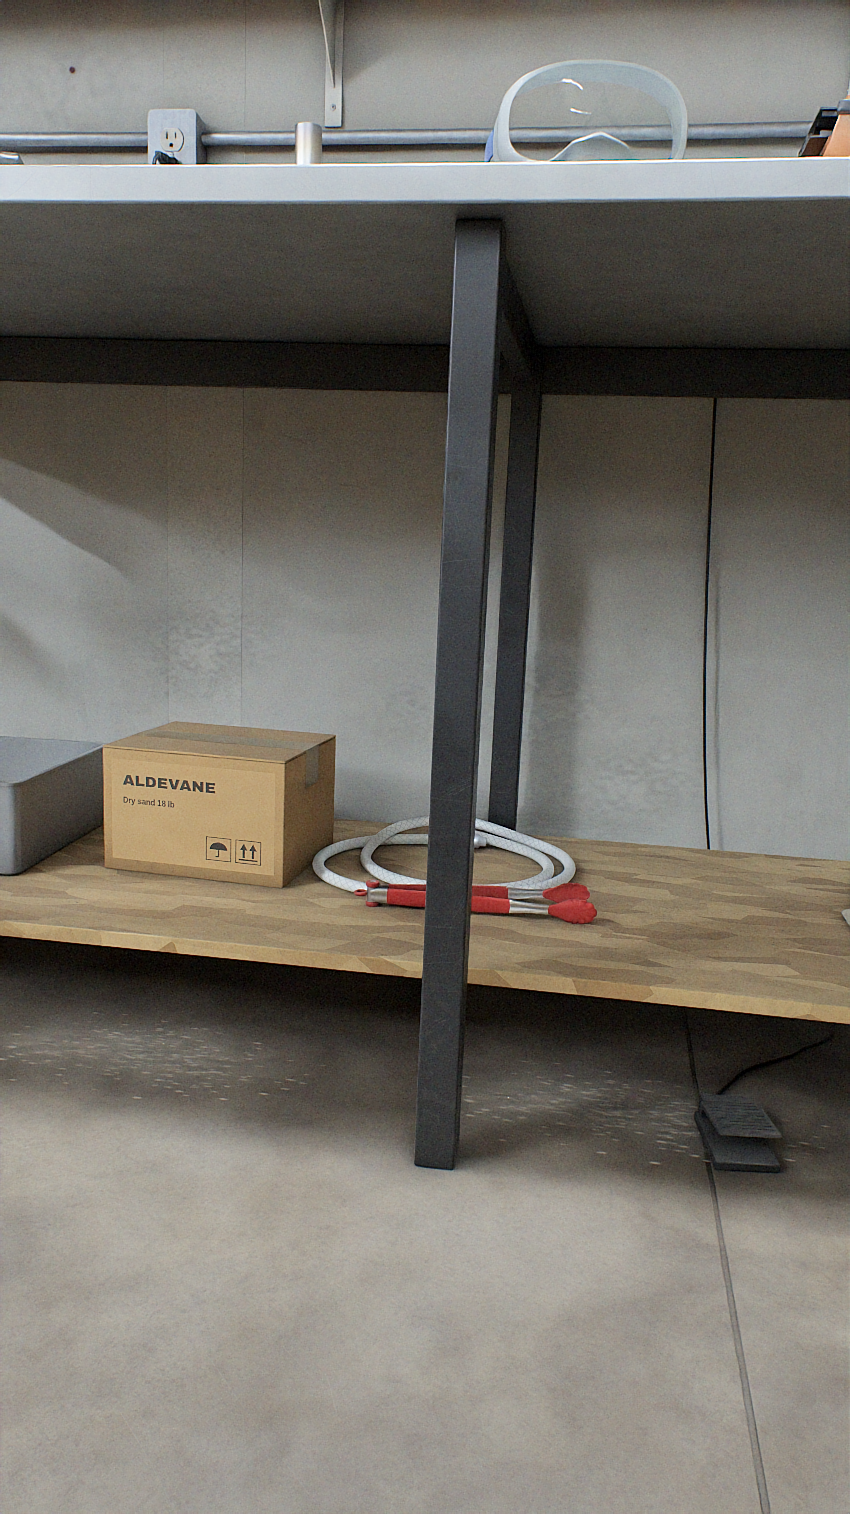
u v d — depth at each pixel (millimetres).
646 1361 846
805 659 1592
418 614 1672
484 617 1001
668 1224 1016
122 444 1699
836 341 1389
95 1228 976
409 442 1628
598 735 1661
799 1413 803
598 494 1597
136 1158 1085
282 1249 957
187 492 1695
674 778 1654
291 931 1208
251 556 1698
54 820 1440
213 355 1570
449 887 1031
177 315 1396
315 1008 1441
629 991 1104
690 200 856
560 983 1115
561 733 1670
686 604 1605
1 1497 709
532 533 1540
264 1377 814
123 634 1755
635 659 1632
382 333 1455
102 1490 716
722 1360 851
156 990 1477
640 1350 857
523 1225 1004
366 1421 778
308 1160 1093
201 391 1664
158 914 1244
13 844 1347
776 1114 1223
